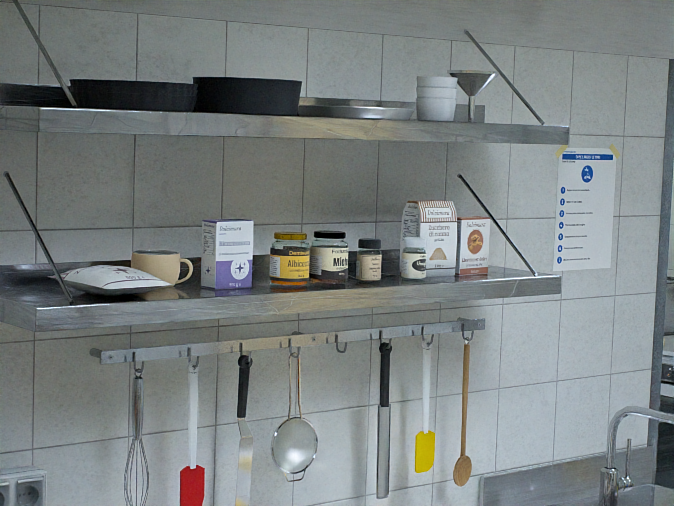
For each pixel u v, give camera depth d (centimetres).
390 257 307.8
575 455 353.3
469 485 330.6
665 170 364.4
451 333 322.1
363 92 299.0
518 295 297.1
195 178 274.7
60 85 254.3
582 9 339.1
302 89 288.8
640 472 367.0
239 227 260.8
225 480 286.2
